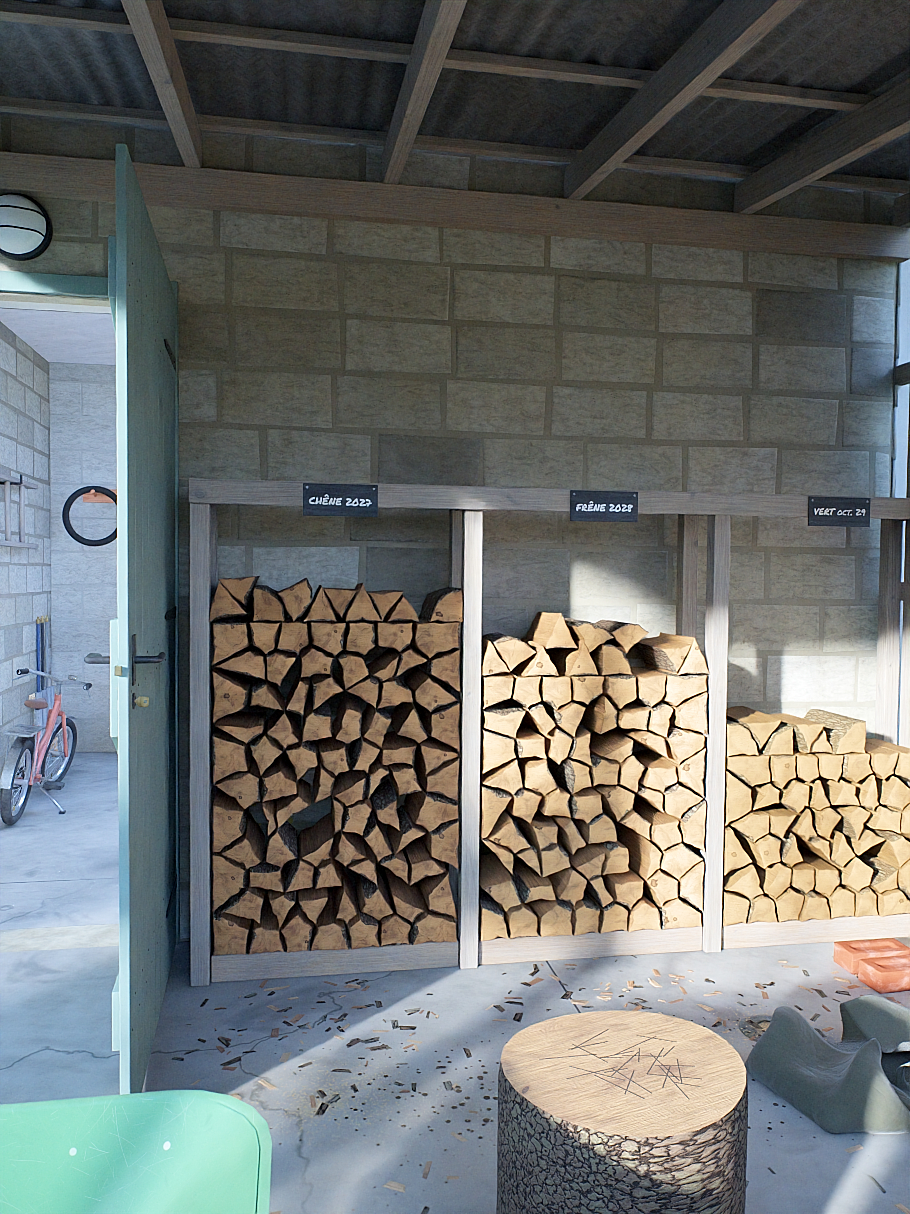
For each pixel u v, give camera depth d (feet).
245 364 9.954
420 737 9.303
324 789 9.139
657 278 10.723
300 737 9.501
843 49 7.581
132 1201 3.635
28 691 18.578
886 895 10.267
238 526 10.009
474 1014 8.493
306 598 9.021
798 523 11.155
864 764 10.178
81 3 7.138
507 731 9.445
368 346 10.164
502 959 9.590
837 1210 5.914
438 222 10.087
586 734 9.598
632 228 10.460
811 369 11.102
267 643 8.988
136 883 6.795
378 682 9.227
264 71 8.413
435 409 10.331
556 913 9.630
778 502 9.784
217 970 9.085
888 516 10.015
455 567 10.073
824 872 10.146
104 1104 3.777
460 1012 8.529
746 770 9.929
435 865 9.363
